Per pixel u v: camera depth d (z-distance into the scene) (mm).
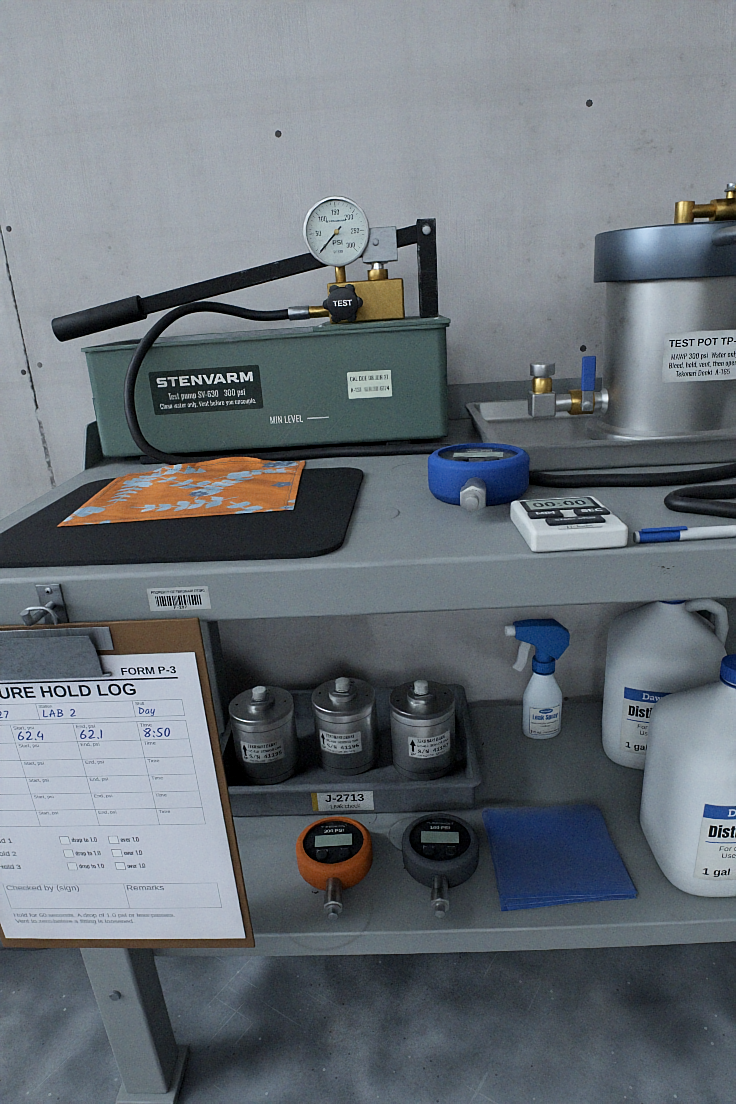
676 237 656
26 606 503
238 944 585
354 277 961
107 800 533
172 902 569
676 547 475
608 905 737
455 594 490
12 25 863
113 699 500
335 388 793
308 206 931
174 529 569
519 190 916
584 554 478
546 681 991
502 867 789
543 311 969
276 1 848
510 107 882
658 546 477
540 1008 833
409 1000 855
